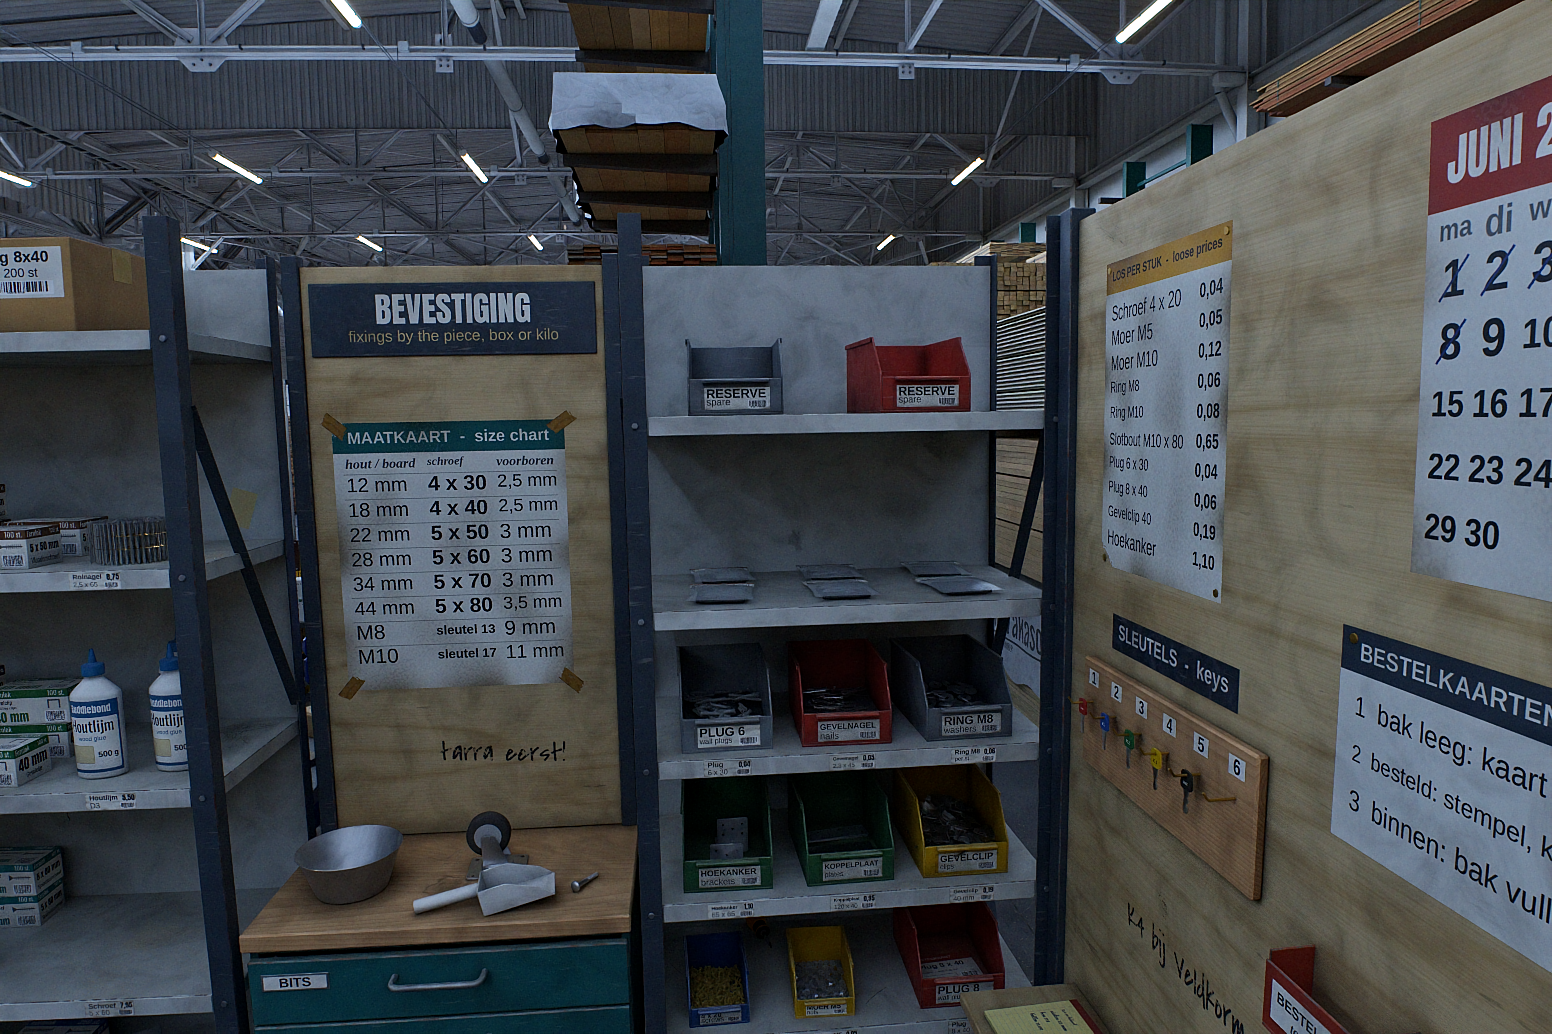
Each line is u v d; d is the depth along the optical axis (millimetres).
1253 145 941
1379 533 784
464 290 1663
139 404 1648
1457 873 706
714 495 1764
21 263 1316
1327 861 858
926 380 1448
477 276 1667
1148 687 1189
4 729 1502
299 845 1759
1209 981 1062
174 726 1443
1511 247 646
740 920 1859
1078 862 1426
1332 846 851
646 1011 1488
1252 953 978
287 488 1684
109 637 1685
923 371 1679
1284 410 907
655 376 1730
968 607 1469
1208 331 1035
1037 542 4815
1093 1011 1371
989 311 1777
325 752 1722
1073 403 1392
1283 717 920
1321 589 860
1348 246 810
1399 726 765
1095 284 1317
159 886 1742
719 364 1640
